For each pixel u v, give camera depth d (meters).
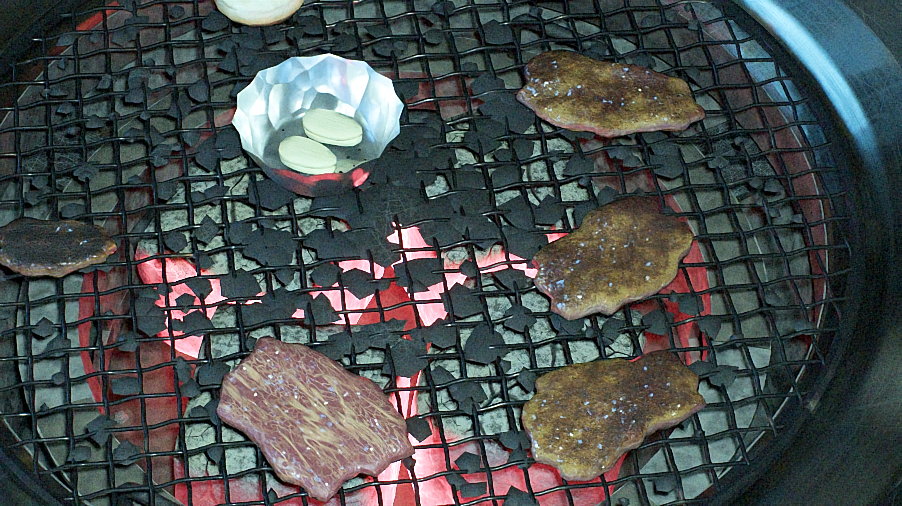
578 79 0.786
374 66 0.881
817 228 0.779
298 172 0.767
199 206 0.812
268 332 0.771
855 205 0.757
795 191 0.807
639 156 0.848
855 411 0.693
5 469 0.682
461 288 0.732
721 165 0.772
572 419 0.685
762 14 0.829
